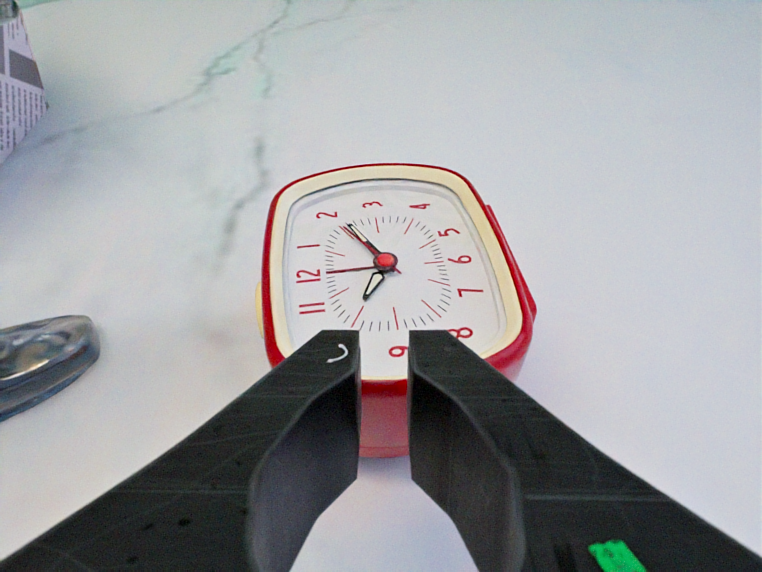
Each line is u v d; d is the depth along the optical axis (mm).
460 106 342
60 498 167
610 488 67
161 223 263
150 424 184
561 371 196
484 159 298
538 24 438
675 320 212
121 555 58
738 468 169
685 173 284
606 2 471
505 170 290
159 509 64
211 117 338
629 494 66
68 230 261
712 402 186
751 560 57
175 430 182
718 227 252
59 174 296
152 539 60
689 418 182
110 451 177
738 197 268
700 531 61
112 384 196
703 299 220
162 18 466
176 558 57
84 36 439
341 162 299
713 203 265
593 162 293
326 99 353
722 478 167
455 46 410
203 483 69
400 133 320
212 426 81
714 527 61
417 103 346
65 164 303
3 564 57
